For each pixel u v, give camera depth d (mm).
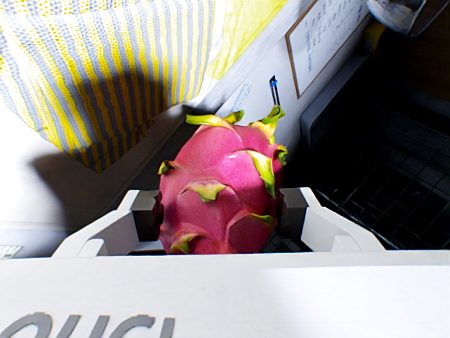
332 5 454
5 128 160
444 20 619
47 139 180
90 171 228
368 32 646
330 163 1511
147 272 60
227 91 305
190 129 299
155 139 264
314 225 96
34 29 120
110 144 219
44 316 50
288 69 490
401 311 51
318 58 549
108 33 142
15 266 62
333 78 695
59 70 144
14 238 216
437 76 754
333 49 577
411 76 818
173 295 54
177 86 218
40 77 144
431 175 1150
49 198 214
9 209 195
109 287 56
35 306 53
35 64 136
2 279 59
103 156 223
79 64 146
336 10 476
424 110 906
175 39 179
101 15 133
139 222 100
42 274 59
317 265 62
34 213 213
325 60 583
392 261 63
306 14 413
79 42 136
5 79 140
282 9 284
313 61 540
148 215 98
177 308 52
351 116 1322
